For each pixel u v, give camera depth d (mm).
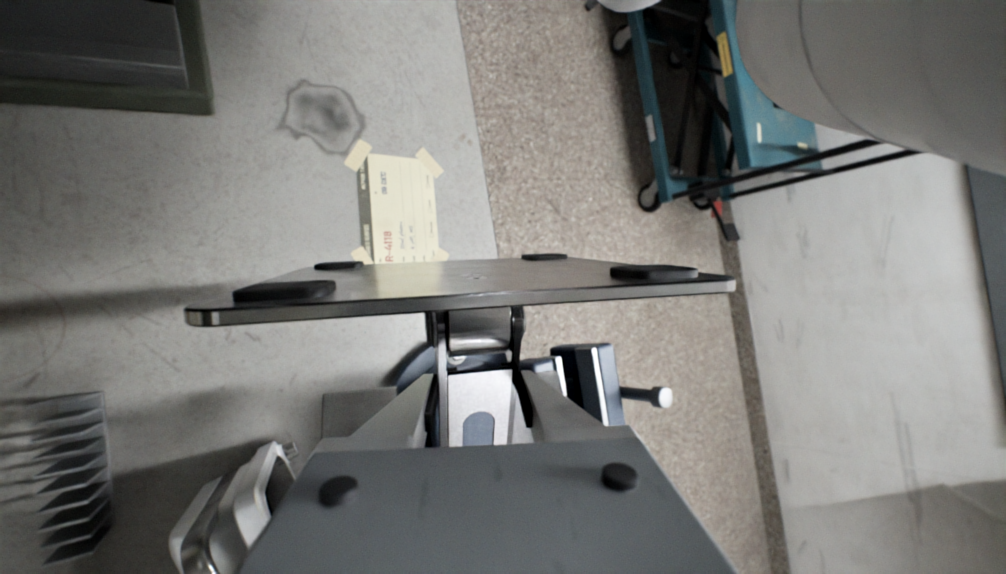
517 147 1587
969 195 1405
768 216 1953
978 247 1404
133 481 298
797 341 1923
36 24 254
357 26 403
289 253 359
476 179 454
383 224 399
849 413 1788
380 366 389
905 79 70
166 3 302
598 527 63
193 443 316
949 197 1446
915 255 1541
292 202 363
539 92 1661
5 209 277
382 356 390
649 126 1732
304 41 378
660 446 1831
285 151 363
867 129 102
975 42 52
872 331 1681
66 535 251
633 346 1798
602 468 75
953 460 1531
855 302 1716
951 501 1550
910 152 1388
